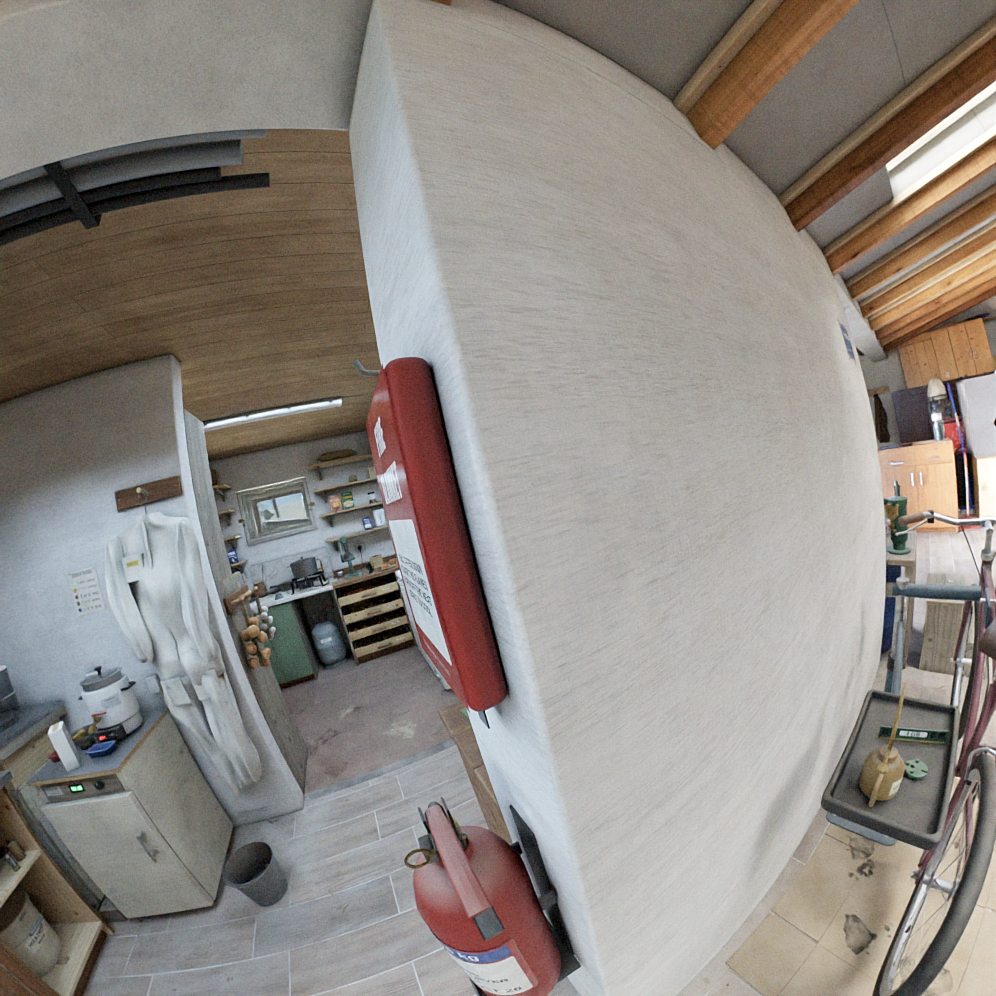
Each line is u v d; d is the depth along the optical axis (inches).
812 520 19.14
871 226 33.41
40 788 18.08
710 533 12.36
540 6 10.85
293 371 73.35
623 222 11.70
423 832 45.32
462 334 8.13
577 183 10.72
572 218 10.32
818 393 22.77
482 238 8.58
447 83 8.40
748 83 13.68
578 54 13.07
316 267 42.37
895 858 15.93
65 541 36.54
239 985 15.58
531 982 9.45
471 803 51.04
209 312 41.88
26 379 29.71
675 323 12.41
